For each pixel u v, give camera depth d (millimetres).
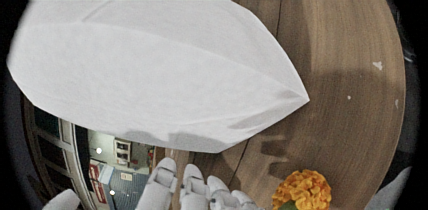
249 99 83
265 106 91
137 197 3740
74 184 2521
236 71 62
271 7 142
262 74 64
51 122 1969
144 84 67
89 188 1722
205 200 57
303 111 91
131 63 53
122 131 127
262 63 70
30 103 1331
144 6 50
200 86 71
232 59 57
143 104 85
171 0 69
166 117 103
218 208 58
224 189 77
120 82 64
